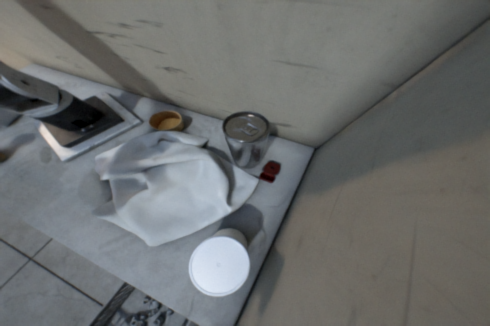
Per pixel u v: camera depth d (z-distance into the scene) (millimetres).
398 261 70
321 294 101
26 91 240
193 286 231
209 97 313
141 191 258
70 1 212
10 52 507
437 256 58
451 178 68
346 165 167
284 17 139
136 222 248
